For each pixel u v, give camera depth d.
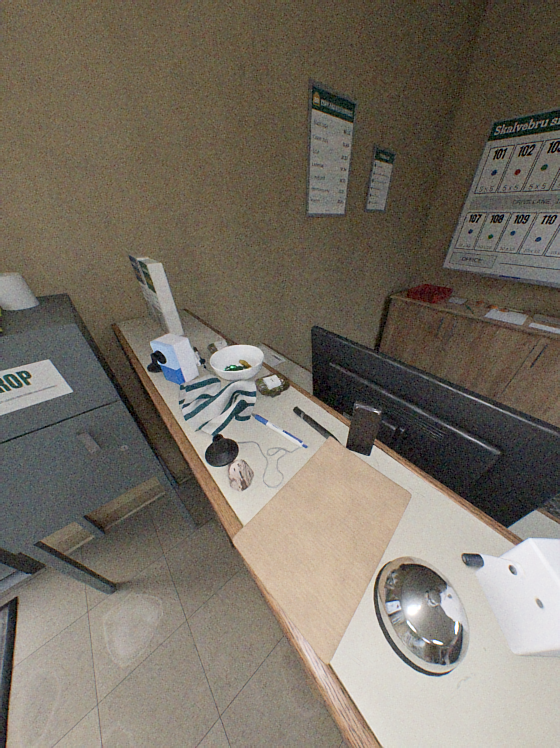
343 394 0.557
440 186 1.833
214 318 1.104
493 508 0.408
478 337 1.680
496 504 0.400
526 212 1.549
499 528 0.298
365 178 1.332
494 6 1.344
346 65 0.987
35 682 0.821
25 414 0.553
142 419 1.092
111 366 0.909
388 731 0.180
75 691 0.806
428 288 2.137
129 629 0.928
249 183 0.943
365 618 0.230
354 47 0.976
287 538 0.282
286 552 0.271
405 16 1.062
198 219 0.882
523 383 1.590
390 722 0.183
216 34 0.700
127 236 0.771
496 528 0.298
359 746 0.175
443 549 0.278
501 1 1.321
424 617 0.199
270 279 1.213
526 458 0.328
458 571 0.261
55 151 0.605
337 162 1.162
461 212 1.787
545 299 1.650
